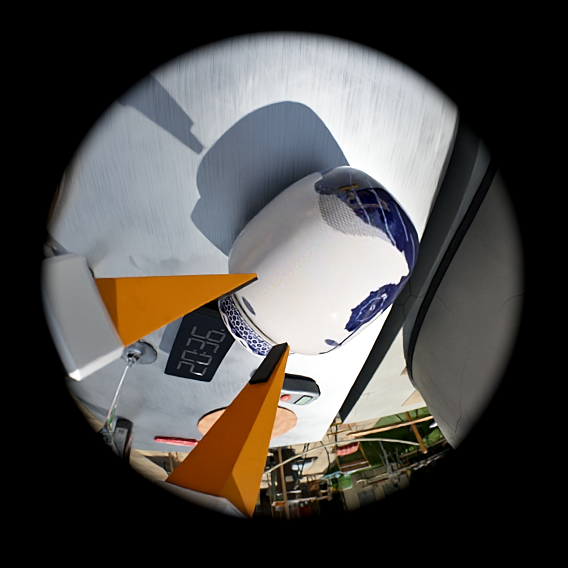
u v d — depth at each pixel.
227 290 0.085
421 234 0.281
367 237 0.127
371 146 0.210
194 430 0.556
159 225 0.228
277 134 0.195
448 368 0.319
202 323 0.275
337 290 0.132
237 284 0.094
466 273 0.275
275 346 0.121
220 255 0.260
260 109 0.180
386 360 0.464
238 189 0.219
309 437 0.703
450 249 0.297
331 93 0.179
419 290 0.353
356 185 0.134
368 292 0.135
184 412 0.484
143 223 0.224
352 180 0.136
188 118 0.176
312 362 0.420
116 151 0.179
